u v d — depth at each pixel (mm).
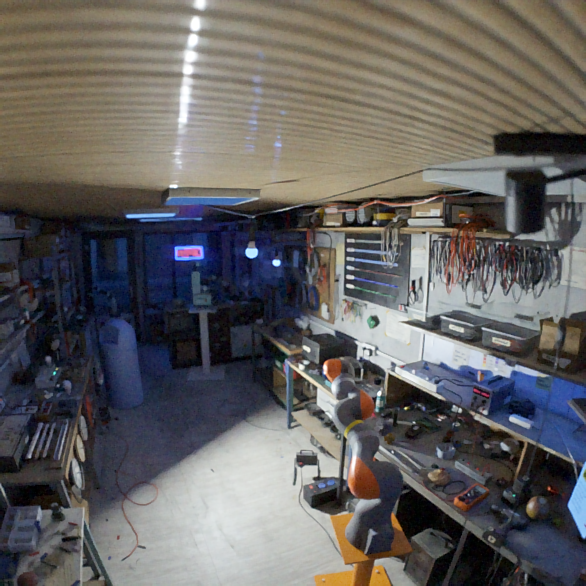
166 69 525
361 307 3310
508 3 294
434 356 2487
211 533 2113
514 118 691
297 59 518
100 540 1879
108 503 2270
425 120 813
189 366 5336
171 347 5129
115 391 3800
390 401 2495
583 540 916
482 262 1964
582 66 386
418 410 2395
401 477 1378
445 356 2388
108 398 3885
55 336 2976
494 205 1933
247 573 1782
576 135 715
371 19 383
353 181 1922
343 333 3623
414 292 2589
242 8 360
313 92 676
